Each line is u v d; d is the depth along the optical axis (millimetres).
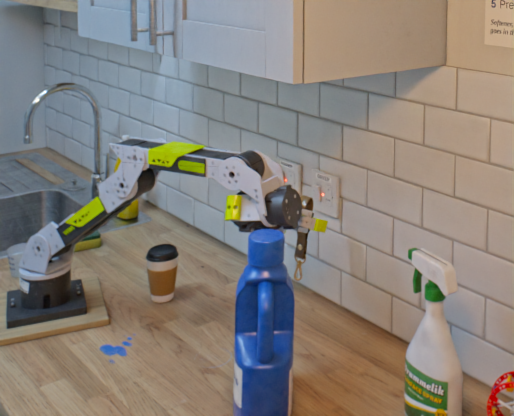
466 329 1298
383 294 1450
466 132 1277
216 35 1228
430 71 1332
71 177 2392
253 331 1164
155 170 1408
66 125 2605
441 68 1312
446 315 1331
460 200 1297
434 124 1330
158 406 1200
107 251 1815
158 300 1550
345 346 1393
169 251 1558
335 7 1125
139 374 1290
